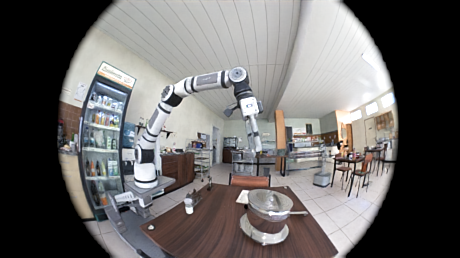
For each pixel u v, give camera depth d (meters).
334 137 3.302
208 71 2.085
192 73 2.112
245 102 0.285
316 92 2.309
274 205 0.248
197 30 0.977
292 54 1.250
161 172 1.503
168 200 1.342
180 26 0.828
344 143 2.708
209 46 1.352
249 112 0.283
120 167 0.664
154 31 0.740
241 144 6.348
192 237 0.223
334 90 1.806
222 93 3.205
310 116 4.826
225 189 0.767
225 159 5.811
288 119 5.673
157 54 1.275
